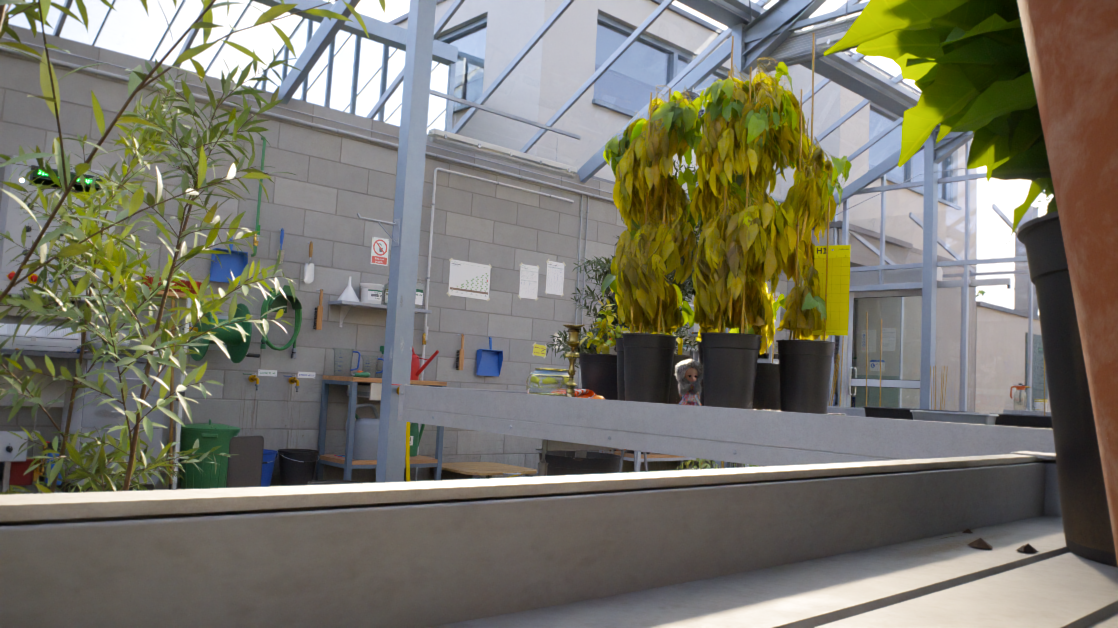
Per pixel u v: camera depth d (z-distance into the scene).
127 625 0.226
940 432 1.692
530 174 7.916
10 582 0.208
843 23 6.461
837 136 10.414
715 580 0.384
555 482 0.334
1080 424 0.474
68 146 5.371
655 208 2.559
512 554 0.314
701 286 2.289
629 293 2.478
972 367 12.804
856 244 10.550
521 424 2.615
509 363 7.702
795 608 0.340
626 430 2.302
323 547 0.265
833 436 1.861
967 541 0.523
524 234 7.852
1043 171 0.530
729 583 0.380
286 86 6.225
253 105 6.189
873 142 9.387
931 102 0.530
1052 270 0.488
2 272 4.926
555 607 0.324
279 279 6.295
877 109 11.228
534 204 7.940
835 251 2.432
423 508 0.289
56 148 0.858
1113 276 0.153
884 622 0.324
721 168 2.277
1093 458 0.465
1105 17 0.145
